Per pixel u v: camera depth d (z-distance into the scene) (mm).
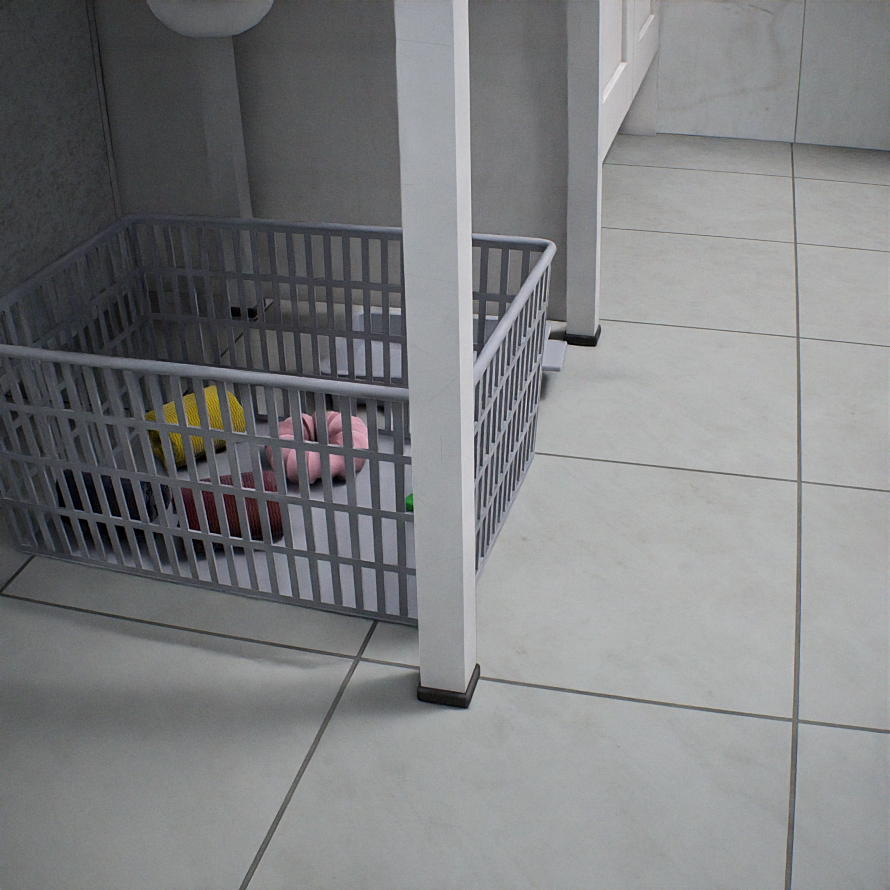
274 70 1216
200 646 815
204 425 783
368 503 965
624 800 676
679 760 703
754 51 1836
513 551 904
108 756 719
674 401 1108
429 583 714
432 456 671
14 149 1133
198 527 882
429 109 575
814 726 721
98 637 825
